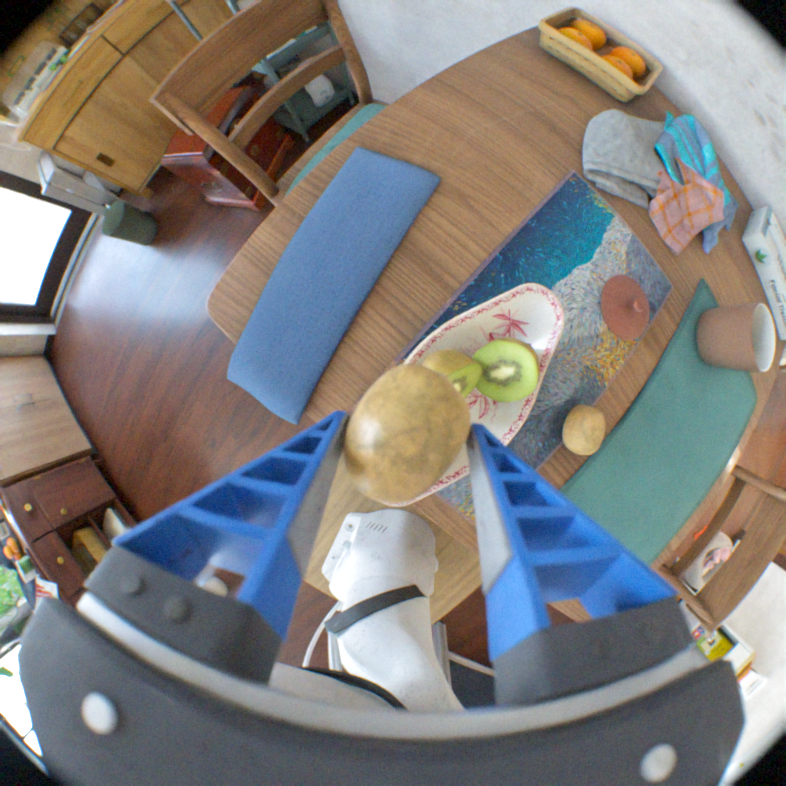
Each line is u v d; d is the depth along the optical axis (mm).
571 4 146
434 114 240
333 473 89
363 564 342
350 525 453
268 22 201
